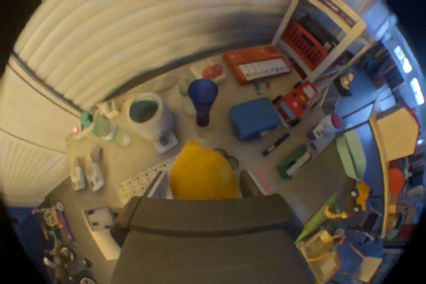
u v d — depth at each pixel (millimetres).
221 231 53
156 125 342
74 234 781
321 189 1175
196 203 70
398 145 366
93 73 413
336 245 604
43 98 237
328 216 1027
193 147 153
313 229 1049
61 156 648
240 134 413
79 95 447
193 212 63
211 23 517
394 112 365
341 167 1259
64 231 741
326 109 1437
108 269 741
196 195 115
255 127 409
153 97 358
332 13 227
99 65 407
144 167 414
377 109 661
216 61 537
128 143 427
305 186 1173
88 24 208
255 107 426
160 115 338
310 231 1043
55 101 319
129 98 467
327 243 855
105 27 277
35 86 164
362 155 1132
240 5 459
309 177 1199
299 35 473
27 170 323
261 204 68
